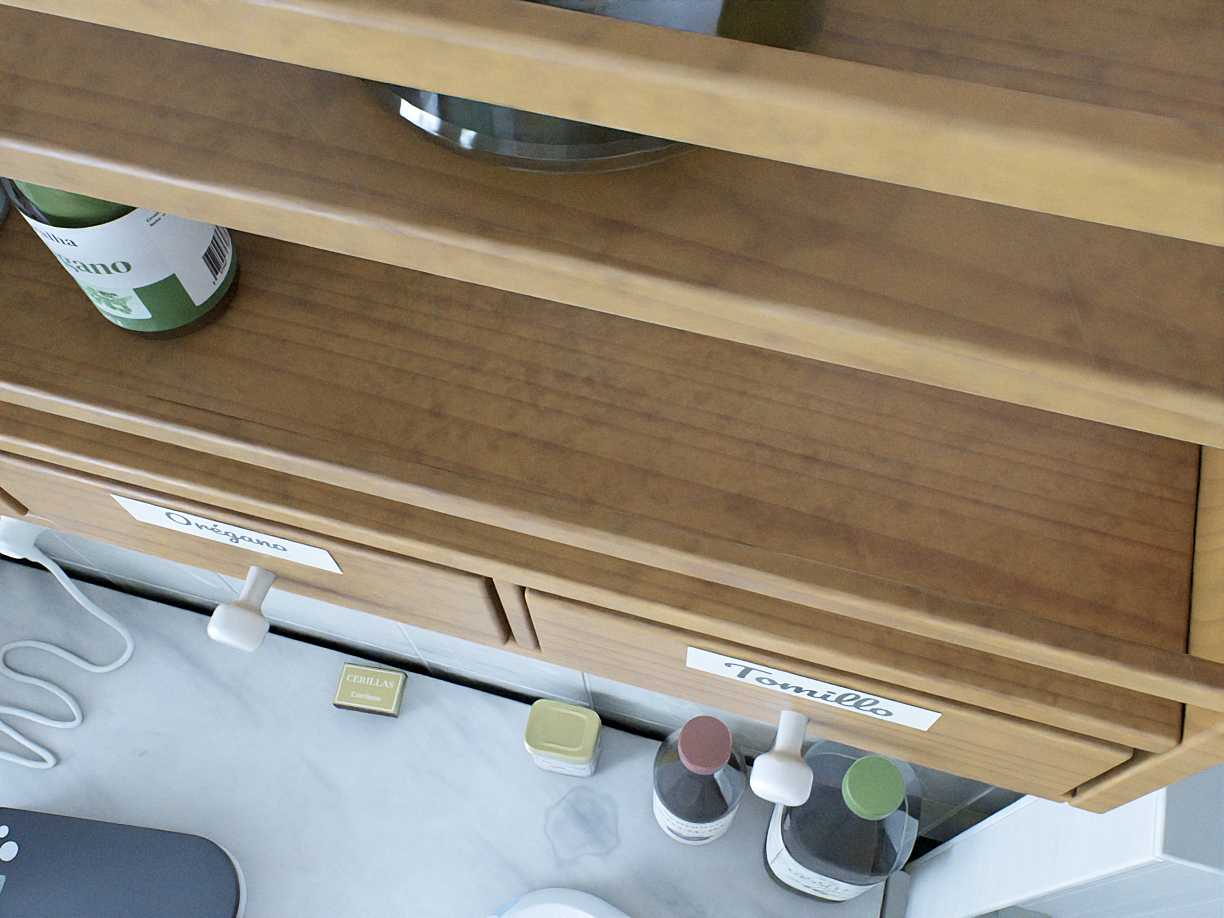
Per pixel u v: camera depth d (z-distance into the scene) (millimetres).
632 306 173
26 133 183
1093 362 158
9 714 967
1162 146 122
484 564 309
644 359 335
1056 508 310
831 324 163
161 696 969
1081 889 764
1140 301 162
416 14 134
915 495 313
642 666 348
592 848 904
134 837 893
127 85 187
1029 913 940
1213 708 253
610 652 344
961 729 313
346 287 349
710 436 323
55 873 884
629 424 325
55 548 971
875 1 190
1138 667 248
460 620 360
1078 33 185
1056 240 167
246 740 951
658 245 169
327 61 143
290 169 178
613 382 332
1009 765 331
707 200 173
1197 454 316
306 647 984
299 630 992
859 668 297
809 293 165
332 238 180
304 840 914
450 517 314
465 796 925
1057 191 128
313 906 892
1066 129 123
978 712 301
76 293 351
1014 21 187
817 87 127
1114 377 157
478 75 137
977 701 294
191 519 341
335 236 179
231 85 186
